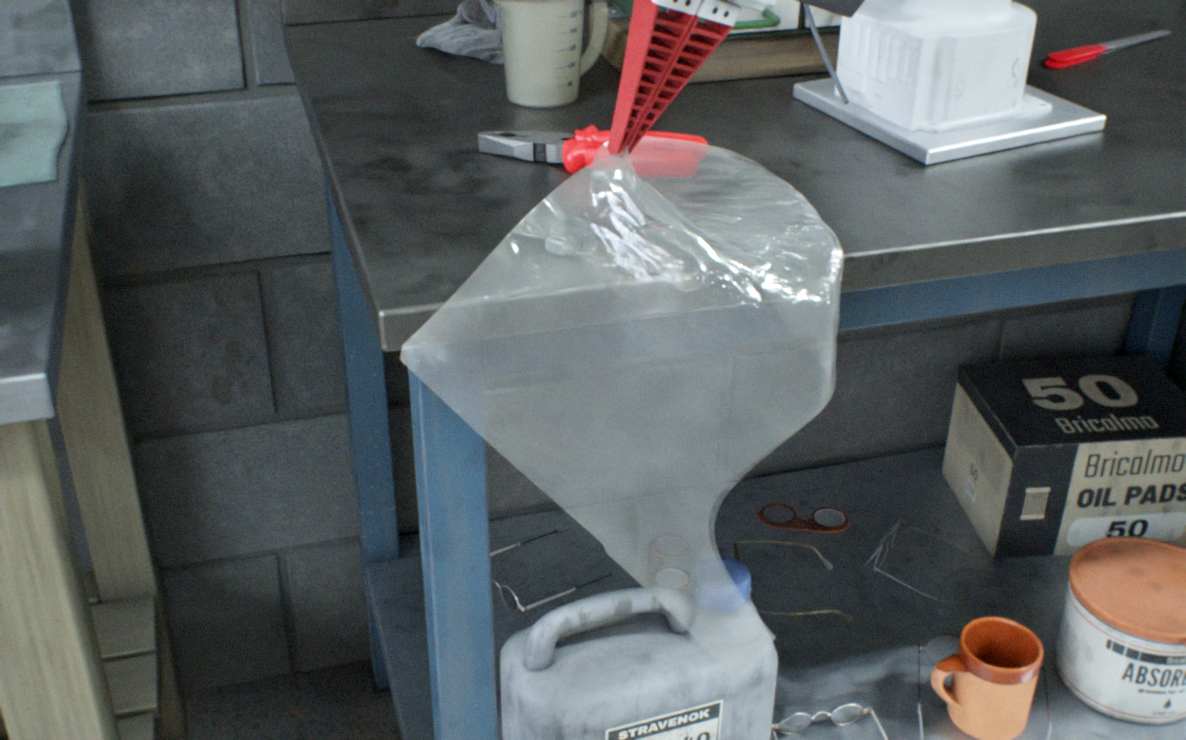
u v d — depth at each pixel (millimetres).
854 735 1420
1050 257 948
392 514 1644
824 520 1751
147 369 1538
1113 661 1410
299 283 1538
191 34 1370
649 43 817
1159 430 1627
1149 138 1096
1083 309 1885
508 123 1120
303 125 1448
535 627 1215
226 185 1457
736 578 1260
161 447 1591
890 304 962
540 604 1603
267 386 1590
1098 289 1009
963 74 1054
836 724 1434
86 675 963
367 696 1778
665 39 838
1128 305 1903
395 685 1483
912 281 925
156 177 1432
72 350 1411
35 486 879
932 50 1042
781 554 1689
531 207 966
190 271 1500
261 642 1773
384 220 945
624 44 1210
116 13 1340
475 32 1289
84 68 1358
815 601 1610
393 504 1638
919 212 961
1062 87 1209
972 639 1435
